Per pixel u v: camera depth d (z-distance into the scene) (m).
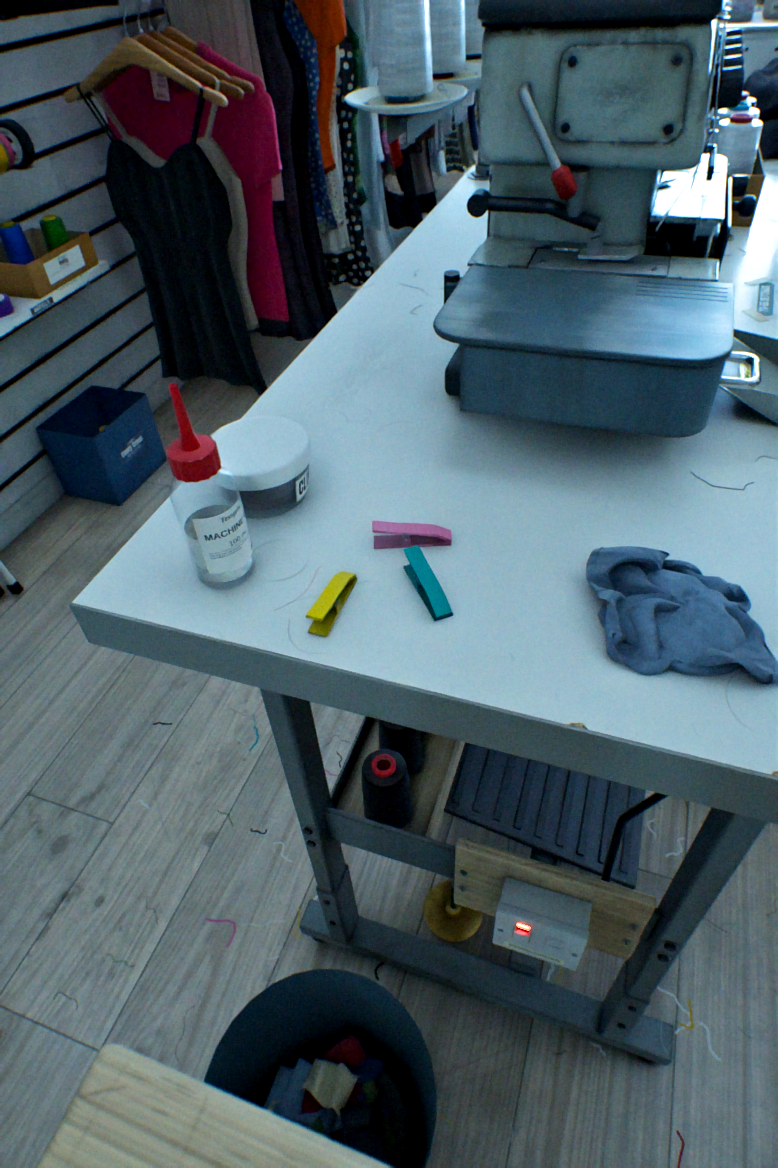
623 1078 0.908
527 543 0.492
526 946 0.708
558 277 0.563
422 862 0.773
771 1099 0.884
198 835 1.182
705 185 0.639
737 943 1.016
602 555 0.446
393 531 0.488
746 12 1.893
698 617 0.409
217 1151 0.180
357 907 1.082
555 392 0.502
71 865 1.156
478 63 0.882
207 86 1.623
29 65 1.571
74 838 1.191
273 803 1.217
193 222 1.688
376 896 1.093
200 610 0.463
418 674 0.414
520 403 0.517
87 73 1.724
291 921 1.073
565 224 0.616
